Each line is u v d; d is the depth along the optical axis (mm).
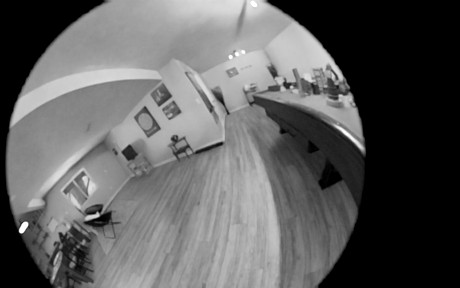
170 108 2390
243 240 722
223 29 864
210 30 883
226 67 3292
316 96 375
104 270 923
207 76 3847
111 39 413
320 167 568
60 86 362
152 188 2651
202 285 520
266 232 643
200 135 2639
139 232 1517
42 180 818
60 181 2195
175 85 2030
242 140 2090
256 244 617
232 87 3810
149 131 3005
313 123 321
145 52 1010
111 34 343
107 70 860
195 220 1229
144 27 479
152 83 1902
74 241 1506
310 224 374
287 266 284
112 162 4457
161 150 3355
